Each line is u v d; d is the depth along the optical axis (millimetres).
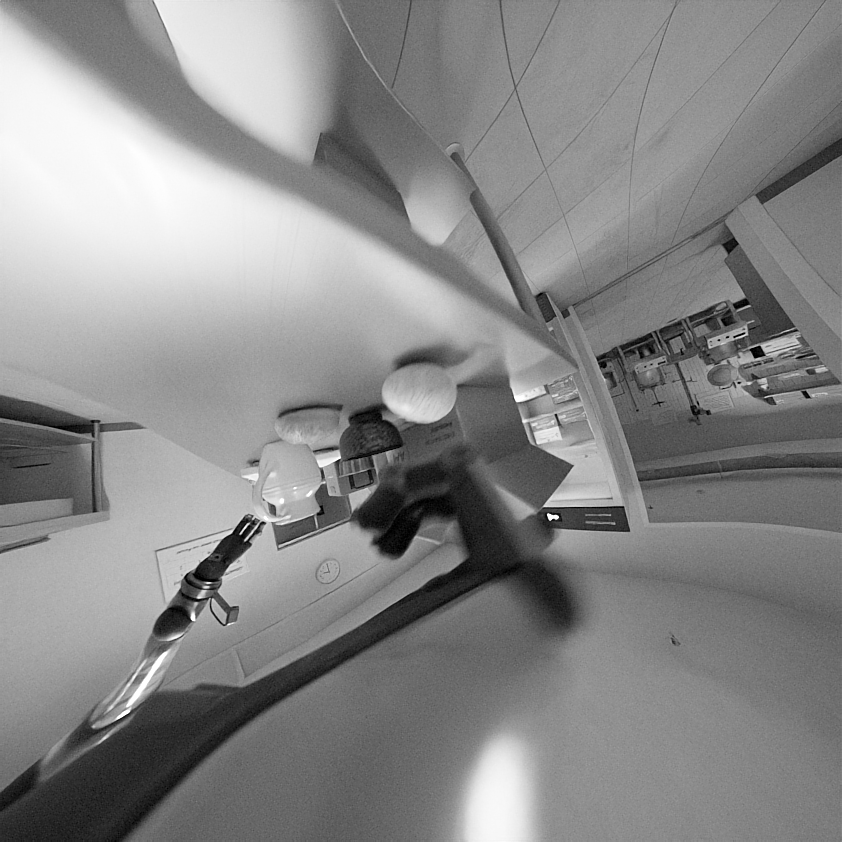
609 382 3883
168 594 1325
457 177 472
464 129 491
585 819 605
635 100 490
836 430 2309
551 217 834
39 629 1013
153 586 1289
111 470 1309
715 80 513
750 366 2682
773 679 767
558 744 740
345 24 245
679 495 2342
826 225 805
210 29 235
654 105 509
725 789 617
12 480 1066
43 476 1119
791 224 843
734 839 575
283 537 3442
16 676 975
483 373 279
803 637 855
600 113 496
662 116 534
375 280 90
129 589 1208
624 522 1127
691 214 901
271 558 1878
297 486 316
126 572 1222
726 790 616
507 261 481
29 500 1076
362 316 111
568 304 1657
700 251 1218
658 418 3787
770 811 599
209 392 134
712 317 2532
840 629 872
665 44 436
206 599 297
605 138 552
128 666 1123
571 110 480
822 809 605
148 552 1328
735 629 909
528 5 350
